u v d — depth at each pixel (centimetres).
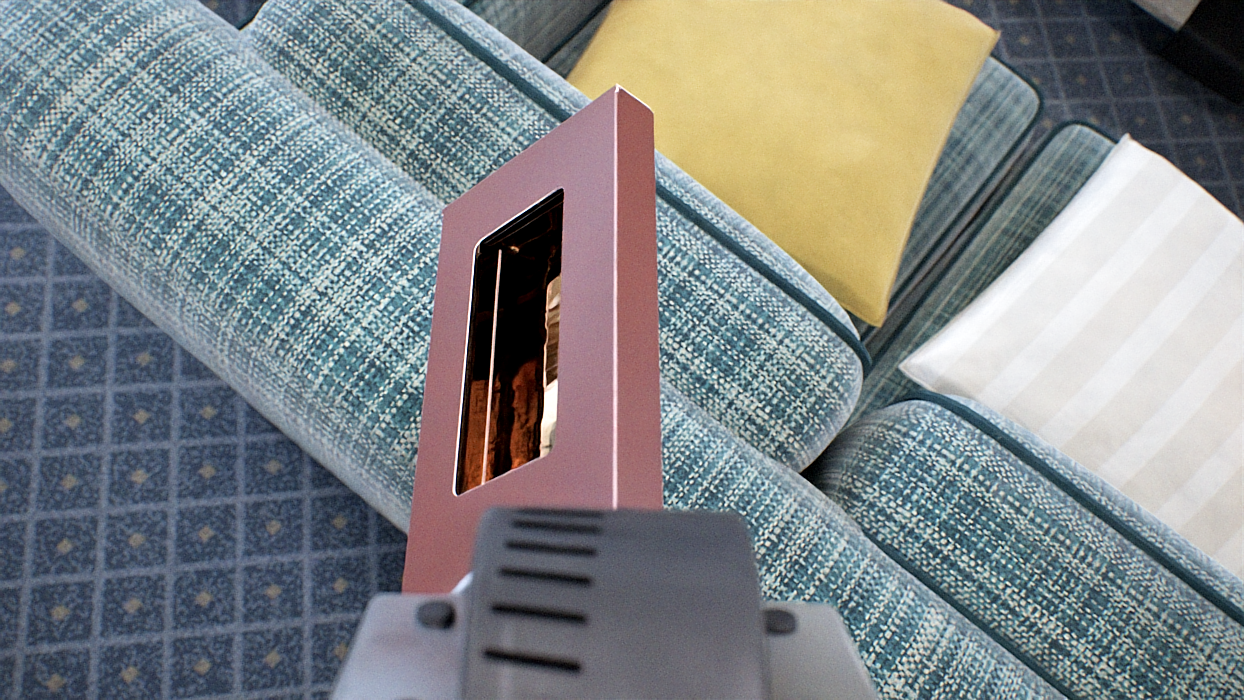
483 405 33.9
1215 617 66.8
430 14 74.7
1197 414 103.7
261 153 69.5
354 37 73.3
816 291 72.6
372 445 67.0
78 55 70.9
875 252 109.1
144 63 70.8
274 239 67.9
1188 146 187.3
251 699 137.5
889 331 121.3
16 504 142.0
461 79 73.2
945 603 66.7
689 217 71.9
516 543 14.6
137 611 139.4
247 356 69.0
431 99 72.6
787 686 15.6
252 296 67.5
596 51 113.2
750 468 66.9
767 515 65.4
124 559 141.3
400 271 67.8
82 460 145.0
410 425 65.8
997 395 105.5
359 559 145.1
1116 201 114.6
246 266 67.6
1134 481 102.8
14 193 75.5
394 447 66.3
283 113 70.9
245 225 68.1
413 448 65.9
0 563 139.3
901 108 112.9
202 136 69.5
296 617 141.5
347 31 73.3
